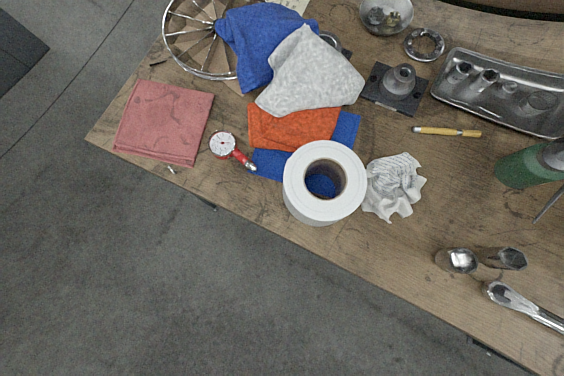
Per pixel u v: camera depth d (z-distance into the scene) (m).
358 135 0.671
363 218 0.619
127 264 1.464
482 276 0.589
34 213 1.536
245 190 0.637
